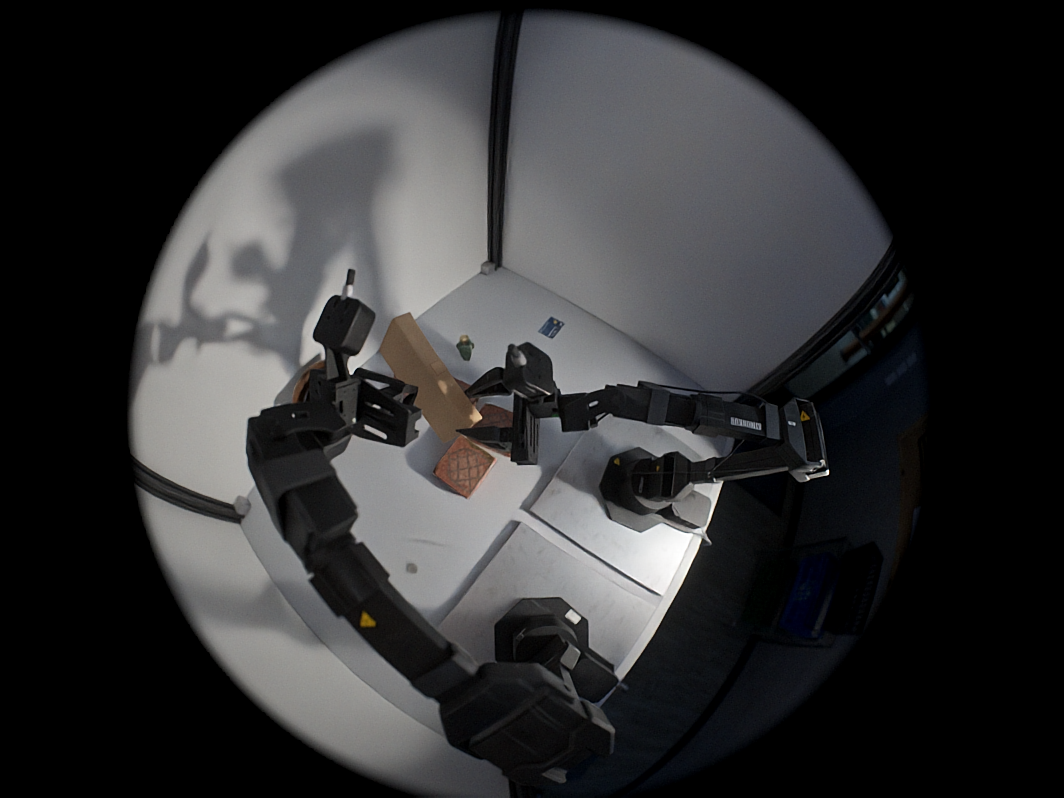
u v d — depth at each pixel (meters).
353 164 0.338
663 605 0.532
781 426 0.272
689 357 0.779
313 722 0.150
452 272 0.829
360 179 0.377
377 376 0.307
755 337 0.581
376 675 0.389
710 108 0.248
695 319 0.674
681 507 0.579
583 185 0.569
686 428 0.304
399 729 0.282
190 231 0.130
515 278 0.951
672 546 0.587
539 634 0.418
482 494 0.617
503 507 0.609
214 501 0.388
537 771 0.087
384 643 0.129
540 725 0.119
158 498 0.185
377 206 0.459
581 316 0.895
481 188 0.666
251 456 0.138
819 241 0.303
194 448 0.313
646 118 0.347
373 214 0.465
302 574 0.465
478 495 0.615
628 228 0.600
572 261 0.786
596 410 0.314
